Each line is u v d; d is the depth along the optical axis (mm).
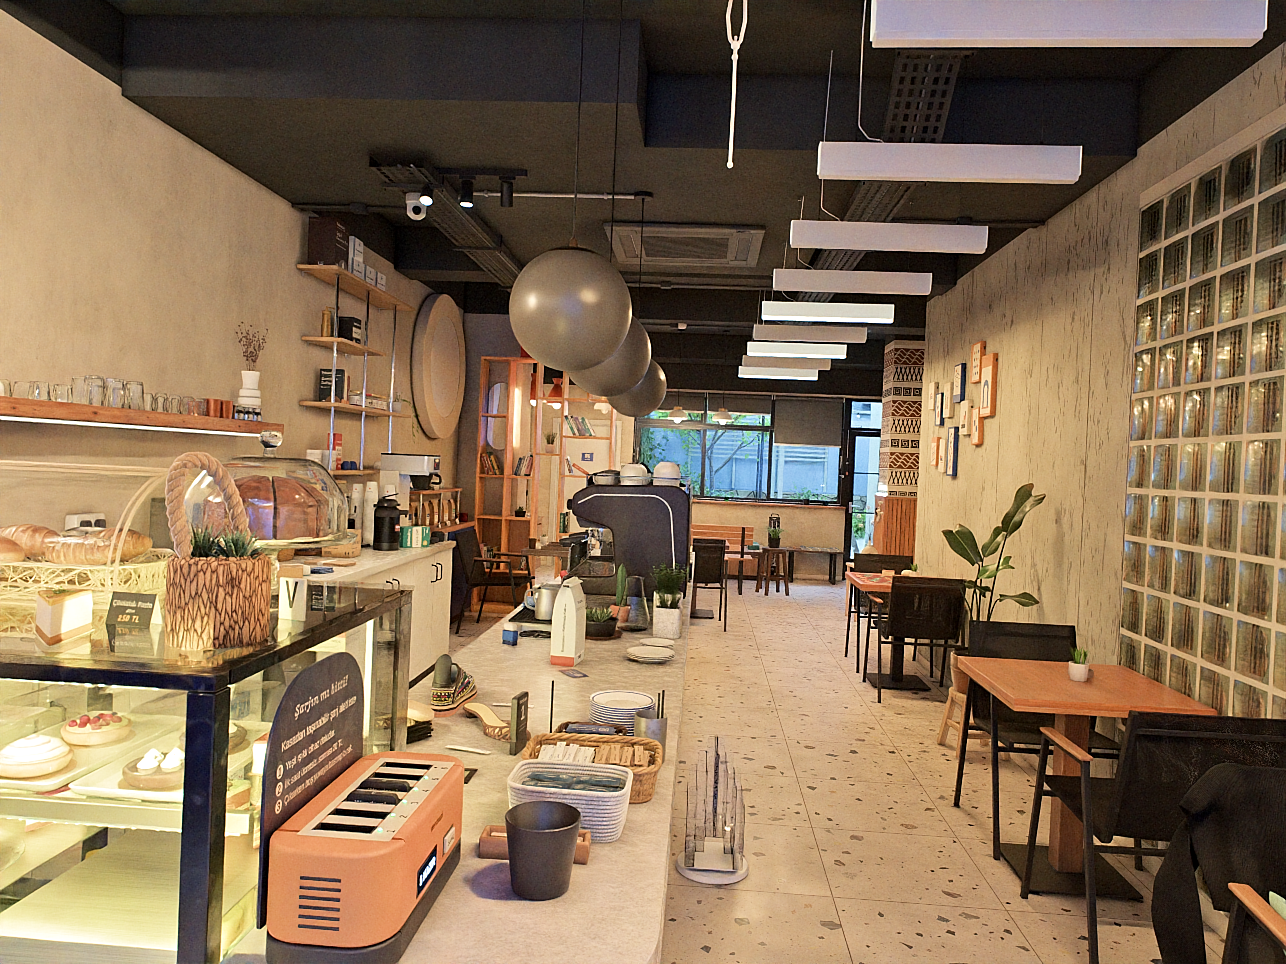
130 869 1368
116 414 3309
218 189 4333
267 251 4837
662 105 3926
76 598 1123
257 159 4330
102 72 3484
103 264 3538
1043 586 4598
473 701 2166
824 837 3611
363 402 5786
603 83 3463
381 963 1008
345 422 5988
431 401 7488
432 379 7508
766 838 3576
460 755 1772
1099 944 2867
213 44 3572
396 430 6986
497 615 8343
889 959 2724
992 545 4797
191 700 1016
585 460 12475
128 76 3598
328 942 994
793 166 4097
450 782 1227
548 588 3323
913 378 9447
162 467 3983
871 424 15575
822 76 3876
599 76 3464
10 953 1171
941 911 3039
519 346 8701
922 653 6982
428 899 1141
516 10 3427
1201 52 3311
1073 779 3100
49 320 3262
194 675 1016
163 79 3588
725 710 5429
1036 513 4739
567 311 2210
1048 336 4680
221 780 1036
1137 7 1828
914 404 9448
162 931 1198
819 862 3378
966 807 4006
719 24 3467
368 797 1139
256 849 1454
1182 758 2588
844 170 2750
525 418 8942
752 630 8143
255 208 4691
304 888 994
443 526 7400
